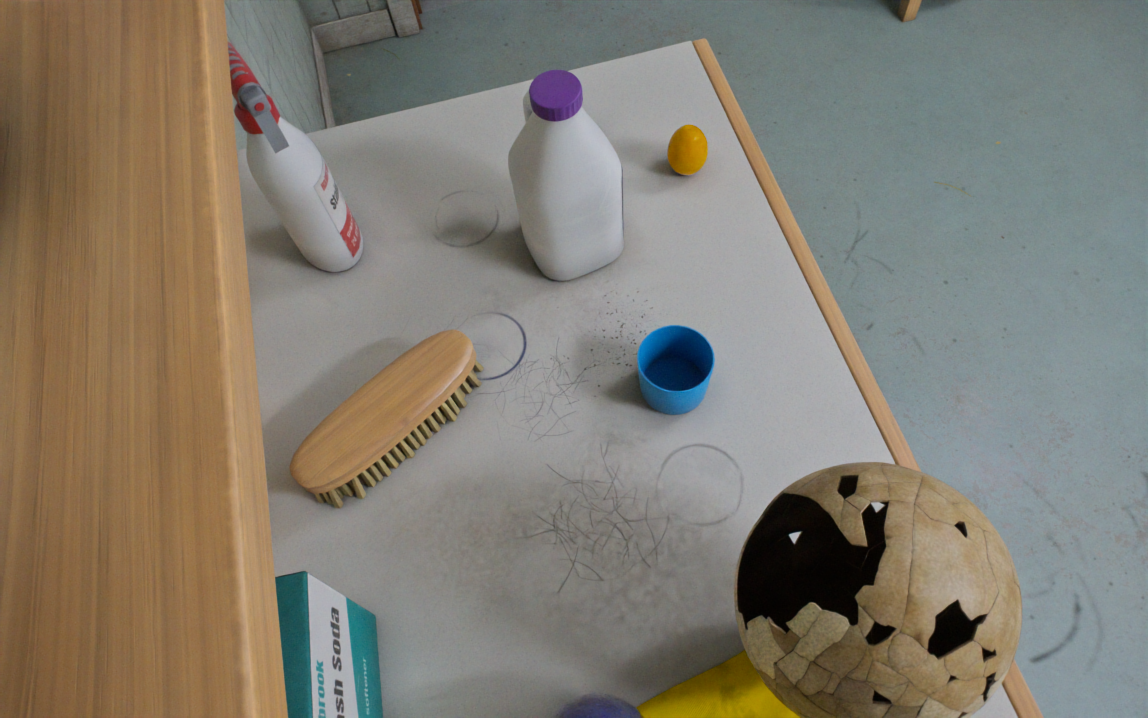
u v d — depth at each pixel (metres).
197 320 0.251
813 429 0.777
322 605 0.589
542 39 2.328
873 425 0.776
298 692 0.534
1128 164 2.002
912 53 2.217
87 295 0.257
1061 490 1.640
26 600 0.213
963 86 2.151
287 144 0.720
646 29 2.321
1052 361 1.771
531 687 0.686
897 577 0.447
